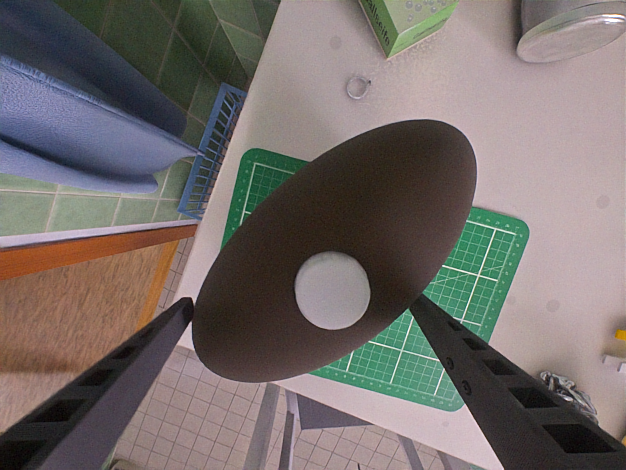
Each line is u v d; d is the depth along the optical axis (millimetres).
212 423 1215
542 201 224
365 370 245
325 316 56
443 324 76
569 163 219
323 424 843
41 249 472
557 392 226
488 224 224
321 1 210
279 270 62
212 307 76
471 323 236
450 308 235
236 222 231
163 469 1254
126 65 418
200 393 1198
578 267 230
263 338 66
